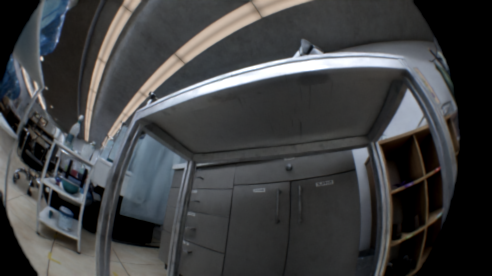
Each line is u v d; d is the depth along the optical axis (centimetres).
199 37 147.5
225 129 47.6
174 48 167.0
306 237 41.6
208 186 84.1
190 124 47.4
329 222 39.2
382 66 13.7
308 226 43.5
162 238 84.2
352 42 108.6
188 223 78.4
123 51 162.9
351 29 94.1
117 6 92.9
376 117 29.0
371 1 42.1
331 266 28.6
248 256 49.8
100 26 111.4
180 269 62.5
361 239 49.3
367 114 29.4
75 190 52.9
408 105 51.1
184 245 71.2
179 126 49.3
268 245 48.3
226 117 42.1
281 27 126.9
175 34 147.7
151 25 132.1
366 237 47.4
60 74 155.1
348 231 32.4
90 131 456.3
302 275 32.9
